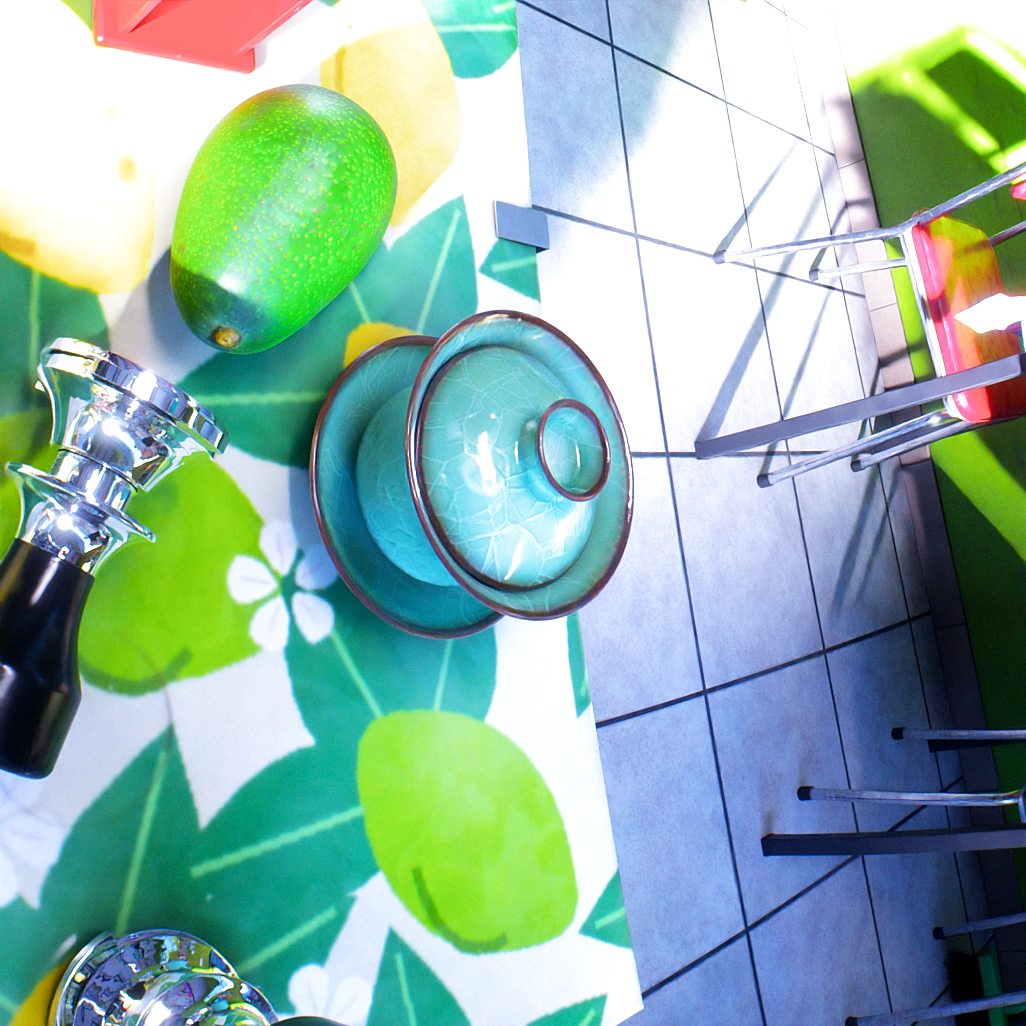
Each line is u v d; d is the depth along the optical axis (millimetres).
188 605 271
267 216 285
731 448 1708
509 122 486
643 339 1740
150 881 224
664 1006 1186
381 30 432
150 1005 182
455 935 295
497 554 304
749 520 1810
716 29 2391
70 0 304
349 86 405
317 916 260
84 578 217
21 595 201
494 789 337
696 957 1275
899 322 2508
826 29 2840
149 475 237
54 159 284
